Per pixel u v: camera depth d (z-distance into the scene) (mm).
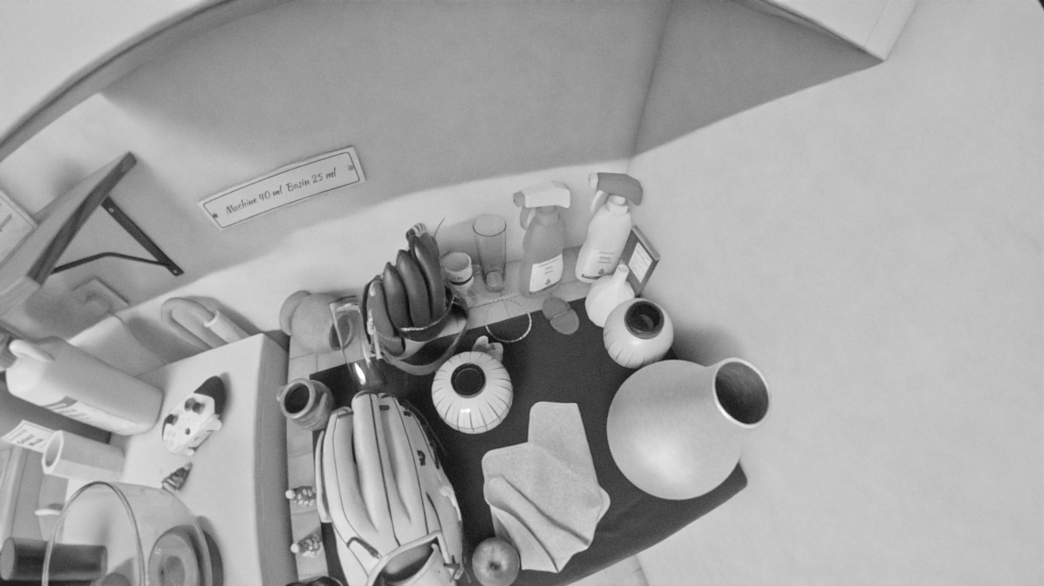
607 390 518
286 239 438
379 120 352
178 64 190
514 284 645
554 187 428
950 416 140
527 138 450
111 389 297
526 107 405
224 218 352
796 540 325
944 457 142
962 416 129
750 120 286
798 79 211
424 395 510
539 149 473
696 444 296
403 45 287
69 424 263
